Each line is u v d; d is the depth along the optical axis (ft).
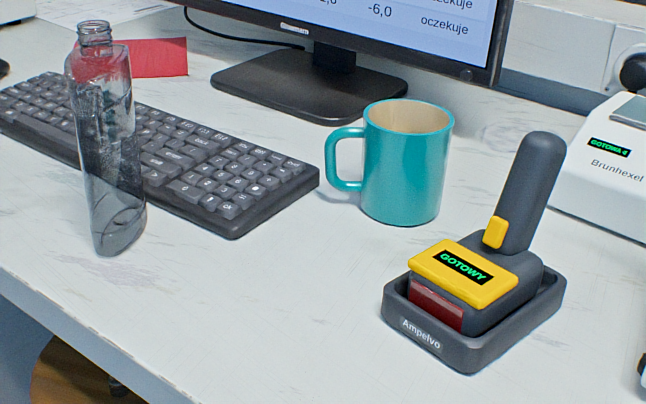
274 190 2.187
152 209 2.176
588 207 2.135
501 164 2.504
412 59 2.574
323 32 2.779
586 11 2.715
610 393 1.561
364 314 1.776
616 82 2.684
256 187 2.165
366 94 2.925
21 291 1.886
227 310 1.773
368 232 2.100
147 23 3.832
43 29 3.708
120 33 3.671
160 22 3.853
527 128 2.779
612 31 2.628
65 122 2.542
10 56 3.337
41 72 3.161
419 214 2.108
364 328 1.730
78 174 2.354
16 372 3.311
